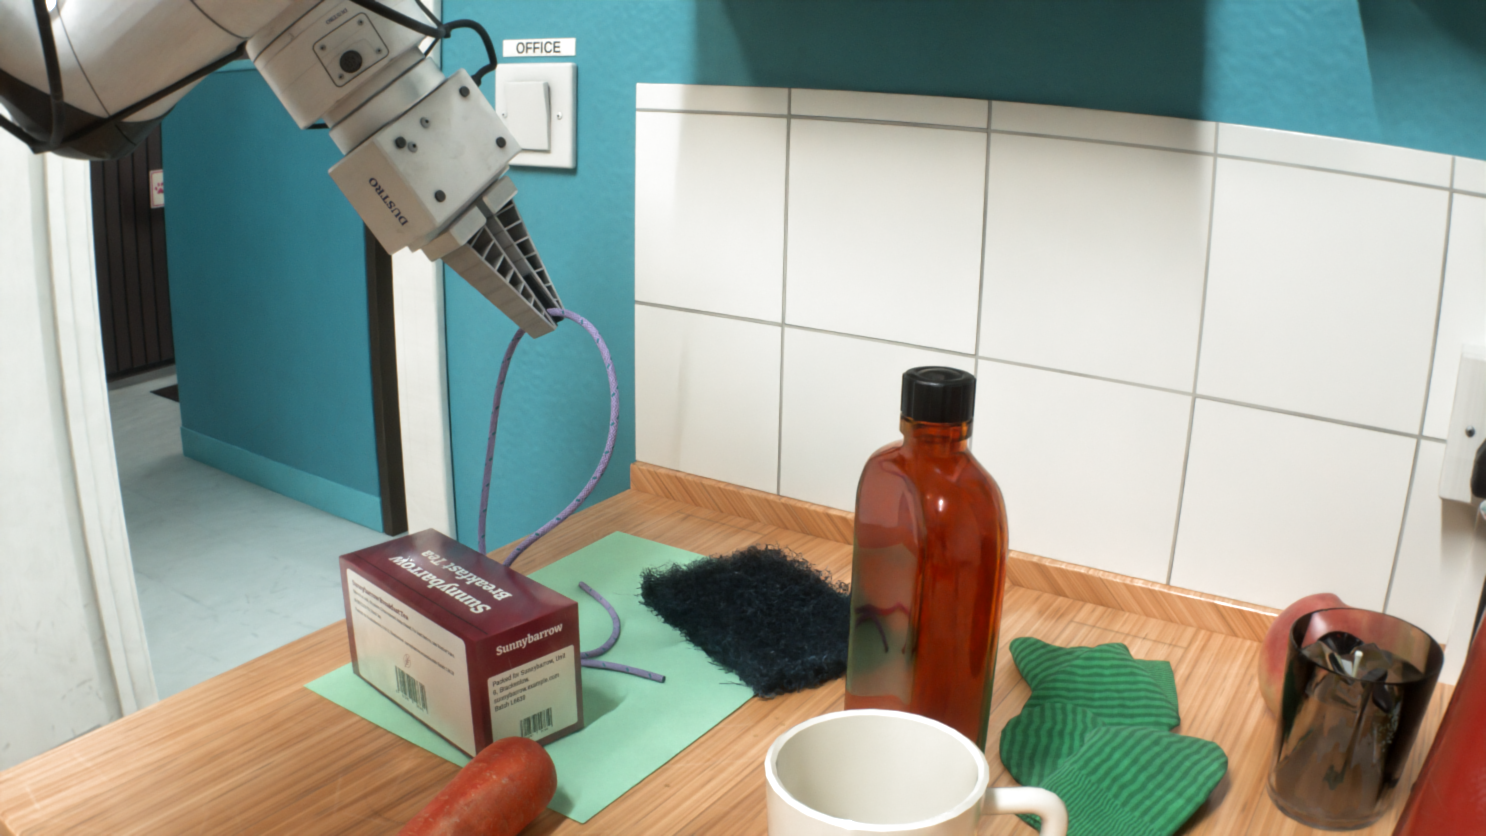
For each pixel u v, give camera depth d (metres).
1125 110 0.717
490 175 0.620
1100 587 0.781
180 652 2.438
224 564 2.902
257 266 3.221
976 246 0.783
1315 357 0.676
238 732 0.595
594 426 1.014
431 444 1.112
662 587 0.767
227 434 3.504
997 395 0.800
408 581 0.617
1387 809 0.534
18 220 1.530
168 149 3.380
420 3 0.613
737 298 0.894
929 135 0.782
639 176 0.916
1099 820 0.534
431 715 0.606
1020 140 0.749
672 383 0.945
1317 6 0.633
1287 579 0.715
